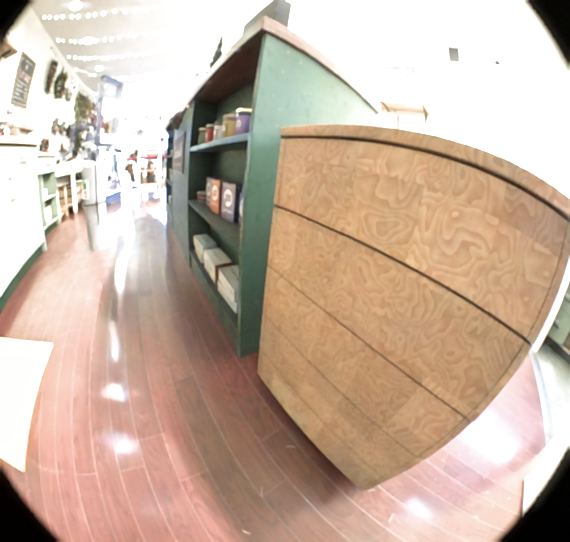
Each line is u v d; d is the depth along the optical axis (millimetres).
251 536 158
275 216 372
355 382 261
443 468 228
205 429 386
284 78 366
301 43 333
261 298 587
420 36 947
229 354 637
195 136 856
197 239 983
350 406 271
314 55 369
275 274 398
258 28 276
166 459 277
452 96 1053
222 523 176
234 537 149
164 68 2415
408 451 173
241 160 713
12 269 353
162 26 1225
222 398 484
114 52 1317
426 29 796
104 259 986
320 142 260
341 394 287
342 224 255
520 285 78
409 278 187
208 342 665
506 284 93
